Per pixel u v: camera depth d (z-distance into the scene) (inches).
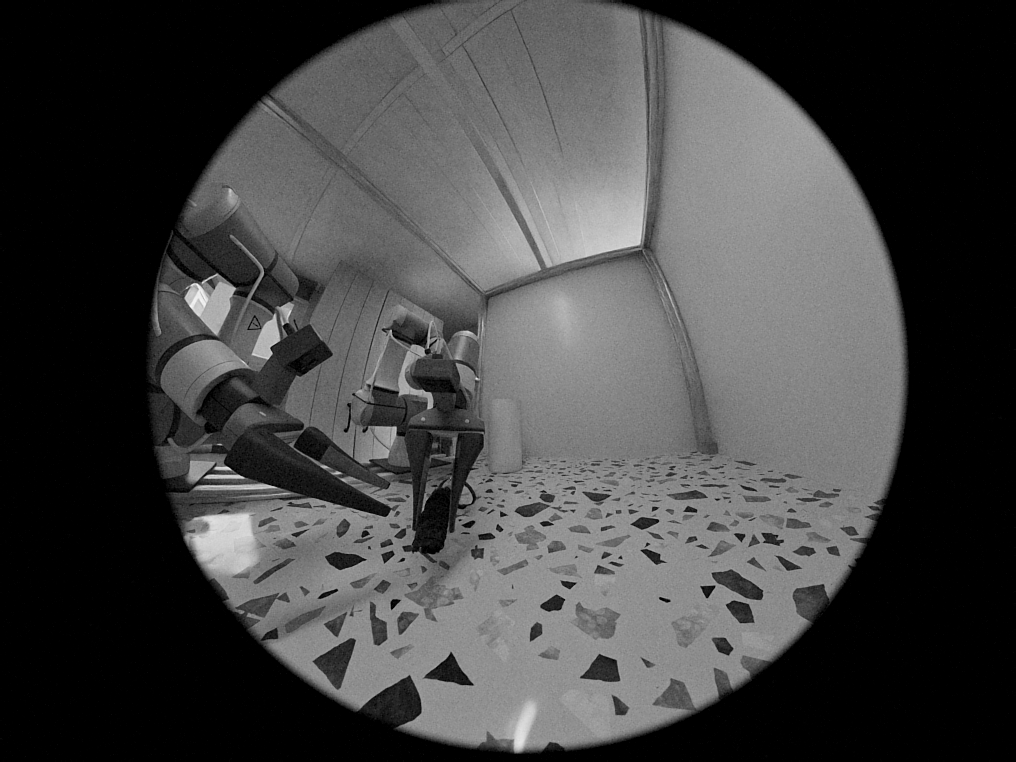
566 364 30.34
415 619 2.54
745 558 2.92
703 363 18.59
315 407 21.33
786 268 5.60
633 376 25.26
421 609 2.91
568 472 18.64
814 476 4.28
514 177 28.15
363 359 30.58
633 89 9.88
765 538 3.18
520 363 34.22
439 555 5.51
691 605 2.33
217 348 2.04
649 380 24.09
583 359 29.29
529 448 29.25
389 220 28.24
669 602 2.69
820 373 4.53
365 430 28.23
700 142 7.20
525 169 26.33
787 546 2.31
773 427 8.17
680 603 2.53
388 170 20.07
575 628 2.60
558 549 6.24
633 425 23.57
